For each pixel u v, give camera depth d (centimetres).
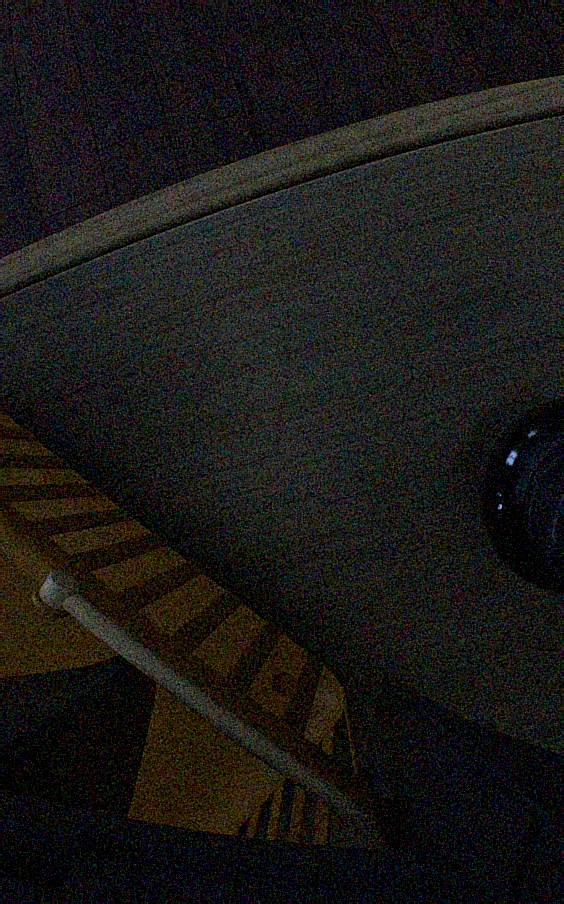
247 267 17.3
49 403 18.7
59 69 110.3
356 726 18.0
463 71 98.2
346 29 100.7
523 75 96.4
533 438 10.6
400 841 9.4
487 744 8.4
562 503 8.2
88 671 9.5
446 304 16.5
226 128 106.1
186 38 105.6
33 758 6.2
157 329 17.9
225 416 17.8
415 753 9.7
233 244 17.3
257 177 17.0
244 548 18.1
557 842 5.4
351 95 101.9
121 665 10.3
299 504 17.7
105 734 8.9
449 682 17.4
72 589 9.9
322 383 17.3
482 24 96.4
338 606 17.8
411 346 16.8
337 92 102.3
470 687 17.3
